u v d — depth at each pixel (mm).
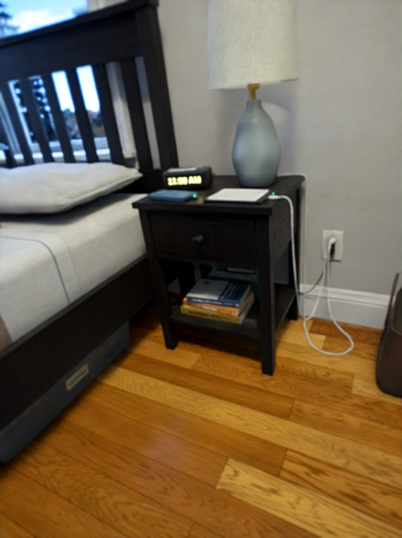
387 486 770
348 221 1154
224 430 942
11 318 818
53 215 1165
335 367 1111
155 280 1151
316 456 848
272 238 915
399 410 941
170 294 1660
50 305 907
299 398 1014
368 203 1100
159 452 903
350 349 1173
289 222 1085
